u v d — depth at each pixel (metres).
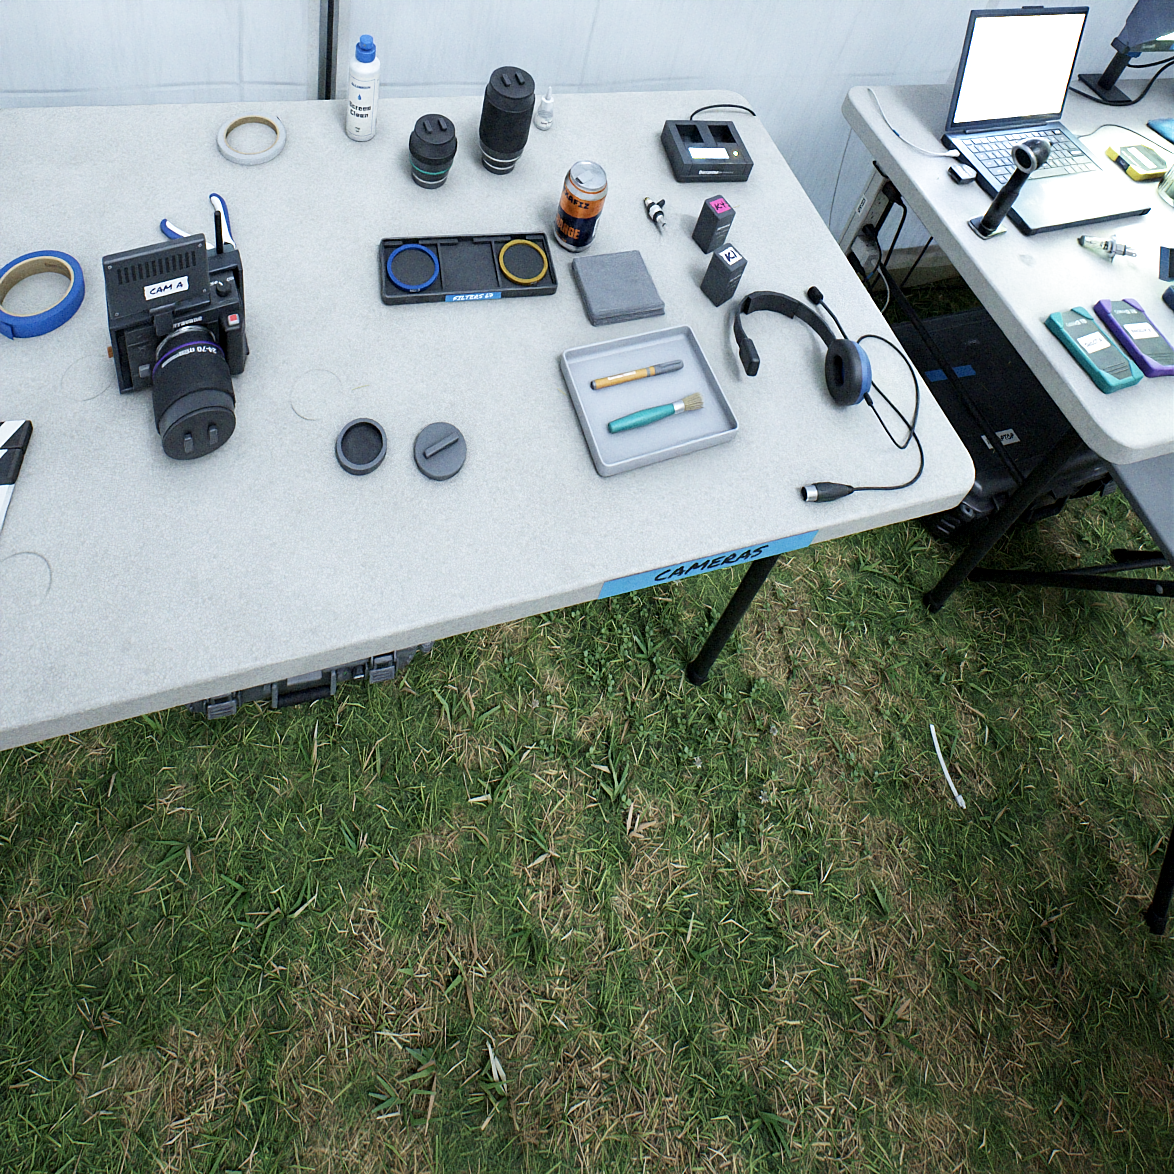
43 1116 1.009
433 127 1.241
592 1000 1.170
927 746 1.513
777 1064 1.170
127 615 0.776
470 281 1.144
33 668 0.732
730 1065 1.160
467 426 0.989
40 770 1.243
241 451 0.912
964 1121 1.166
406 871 1.242
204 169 1.206
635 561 0.910
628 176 1.385
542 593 0.867
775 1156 1.105
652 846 1.324
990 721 1.567
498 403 1.020
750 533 0.961
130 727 1.302
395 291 1.105
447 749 1.352
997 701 1.597
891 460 1.075
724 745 1.449
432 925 1.204
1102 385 1.237
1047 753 1.546
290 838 1.243
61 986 1.089
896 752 1.480
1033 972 1.301
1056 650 1.695
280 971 1.139
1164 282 1.465
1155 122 1.863
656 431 1.030
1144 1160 1.173
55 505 0.834
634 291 1.173
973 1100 1.183
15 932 1.105
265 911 1.180
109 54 1.322
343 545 0.861
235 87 1.422
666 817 1.356
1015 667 1.652
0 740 0.707
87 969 1.093
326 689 1.332
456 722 1.394
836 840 1.379
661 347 1.128
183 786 1.262
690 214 1.346
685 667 1.529
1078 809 1.487
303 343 1.027
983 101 1.652
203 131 1.263
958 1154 1.141
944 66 1.950
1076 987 1.300
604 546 0.916
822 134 1.958
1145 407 1.234
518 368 1.063
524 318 1.124
